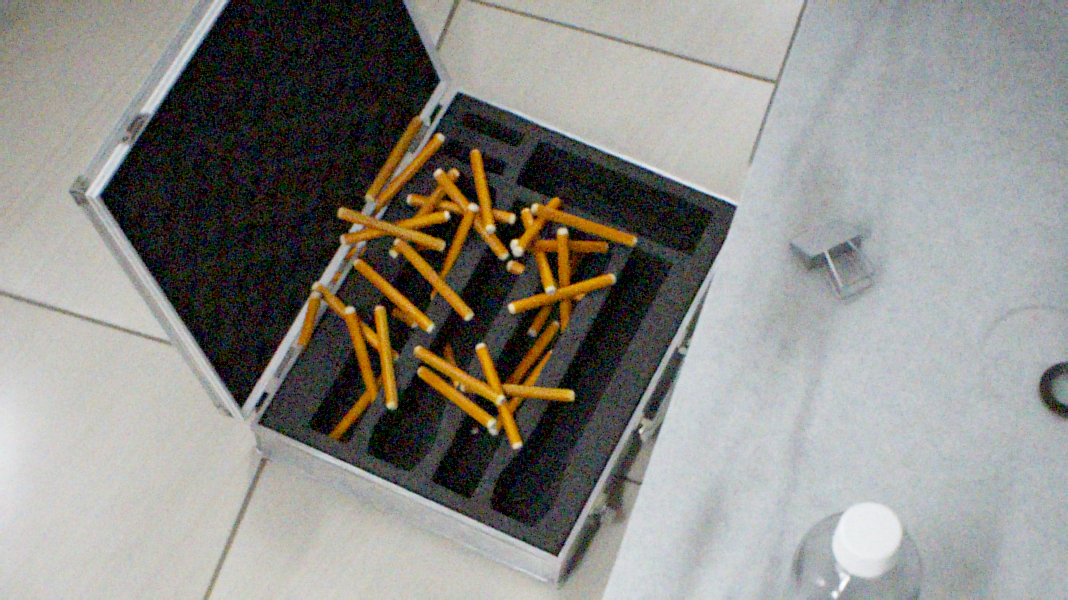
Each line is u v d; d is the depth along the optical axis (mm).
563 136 2245
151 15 2367
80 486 2149
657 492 1255
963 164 1342
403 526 2134
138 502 2142
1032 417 1275
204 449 2165
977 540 1244
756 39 2358
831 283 1306
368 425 2112
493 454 2153
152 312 2006
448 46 2353
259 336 2113
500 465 2097
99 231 1922
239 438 2170
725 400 1278
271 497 2145
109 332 2215
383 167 2208
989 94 1362
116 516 2136
